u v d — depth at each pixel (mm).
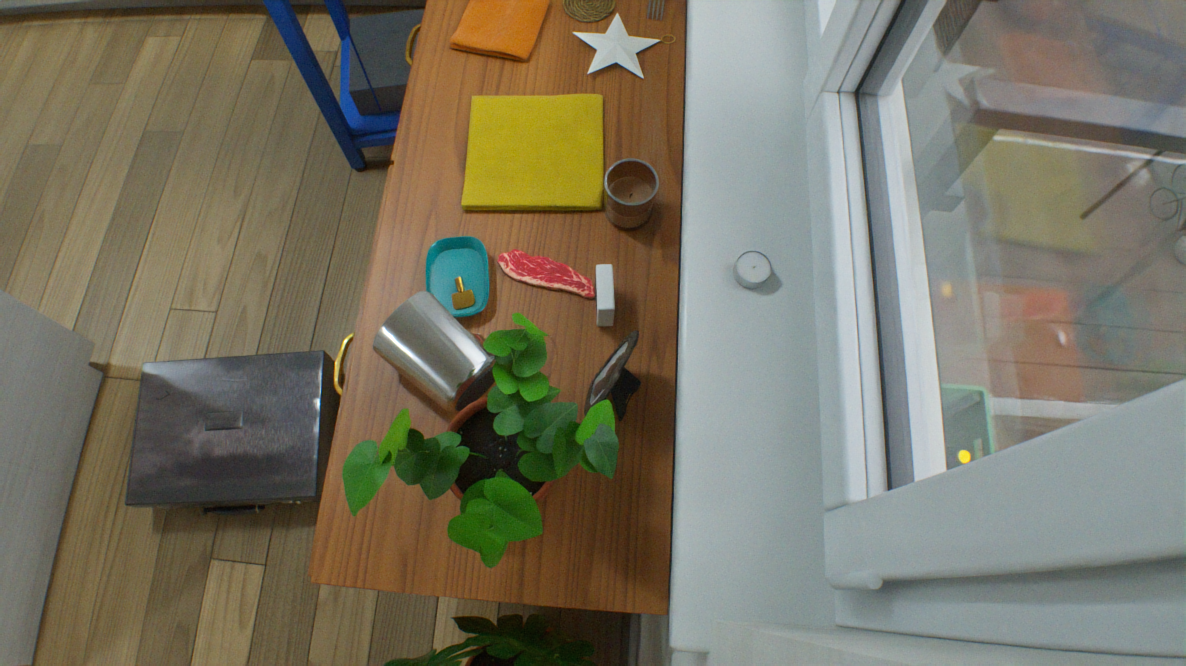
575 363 895
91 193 1921
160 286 1813
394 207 978
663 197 983
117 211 1898
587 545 815
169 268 1832
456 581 801
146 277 1823
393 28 1803
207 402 1557
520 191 976
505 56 1066
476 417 766
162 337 1761
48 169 1955
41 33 2159
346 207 1896
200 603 1528
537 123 1023
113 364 1734
